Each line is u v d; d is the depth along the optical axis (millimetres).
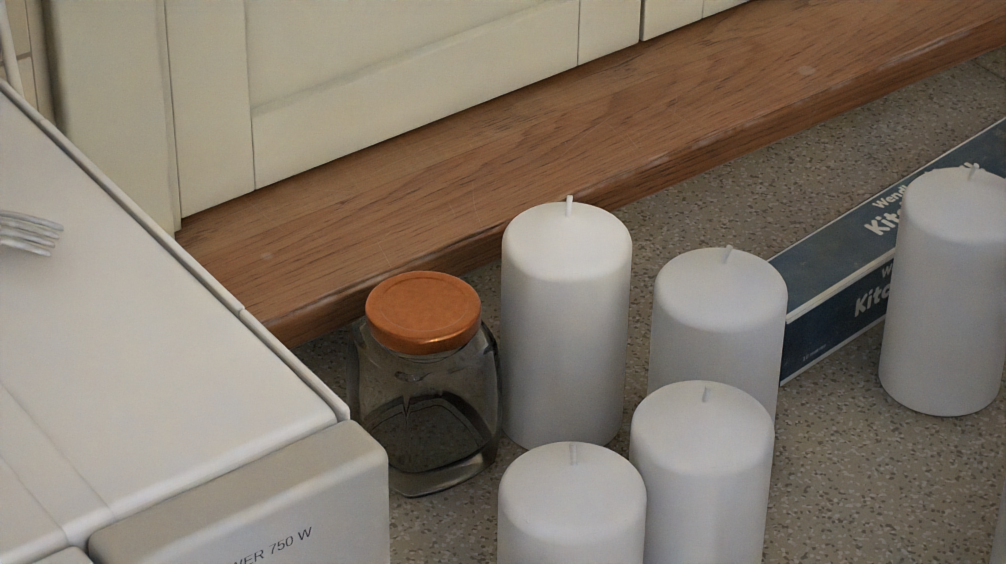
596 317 1285
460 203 1405
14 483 889
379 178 1424
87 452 904
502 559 1142
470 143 1455
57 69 1255
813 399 1383
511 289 1289
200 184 1377
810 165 1574
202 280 994
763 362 1256
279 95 1391
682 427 1156
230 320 969
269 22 1359
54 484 889
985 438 1358
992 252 1304
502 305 1309
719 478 1146
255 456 909
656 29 1548
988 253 1304
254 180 1402
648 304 1452
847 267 1404
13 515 875
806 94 1506
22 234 988
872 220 1443
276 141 1396
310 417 923
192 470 897
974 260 1305
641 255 1492
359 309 1356
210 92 1347
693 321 1237
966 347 1342
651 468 1157
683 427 1156
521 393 1322
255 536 888
